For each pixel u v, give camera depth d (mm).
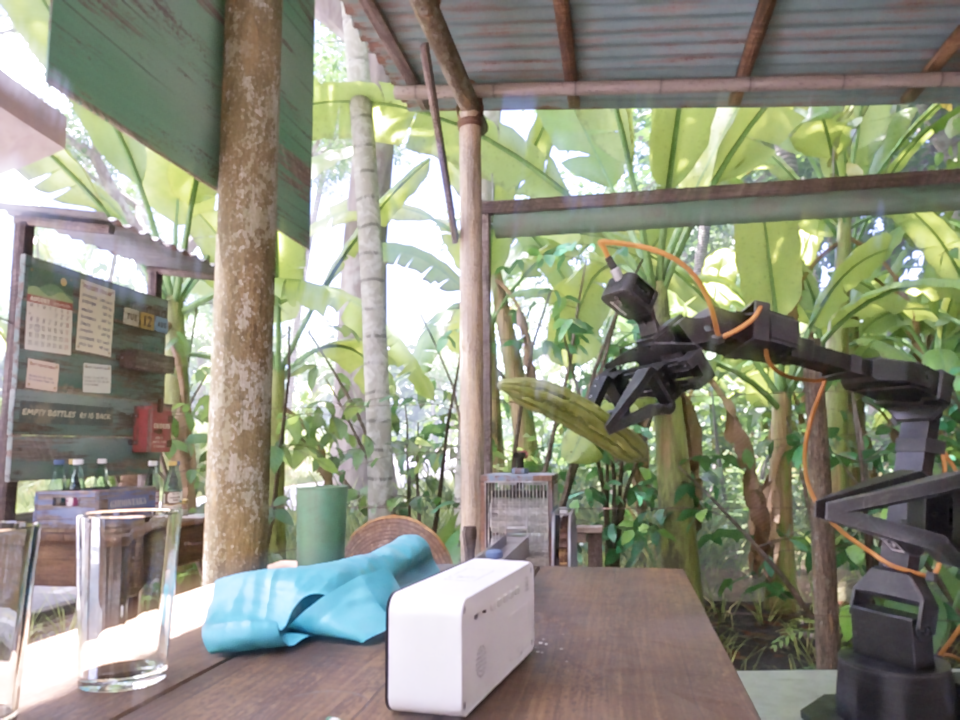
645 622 667
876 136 5950
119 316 2952
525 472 1720
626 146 3511
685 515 3404
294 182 1262
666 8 2168
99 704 462
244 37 994
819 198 2461
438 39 2129
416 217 6955
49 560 2365
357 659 556
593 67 2519
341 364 5228
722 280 9981
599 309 5030
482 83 2600
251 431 938
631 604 744
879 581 924
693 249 19095
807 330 4201
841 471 5850
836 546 3115
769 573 3290
